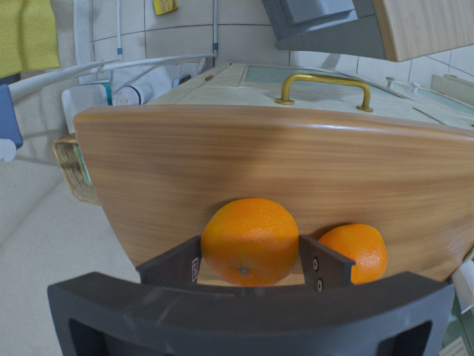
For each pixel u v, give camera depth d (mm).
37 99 615
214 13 809
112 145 129
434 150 113
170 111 122
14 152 90
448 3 86
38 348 163
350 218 144
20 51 128
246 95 247
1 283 254
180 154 128
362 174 126
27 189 568
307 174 128
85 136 127
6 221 429
